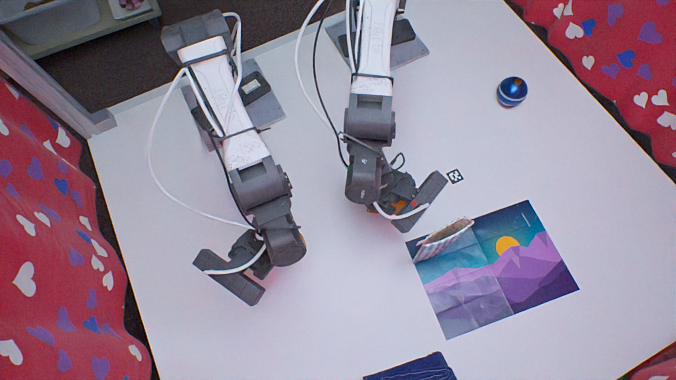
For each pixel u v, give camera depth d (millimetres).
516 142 953
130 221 905
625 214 876
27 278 579
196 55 553
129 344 748
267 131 985
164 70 2083
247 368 780
